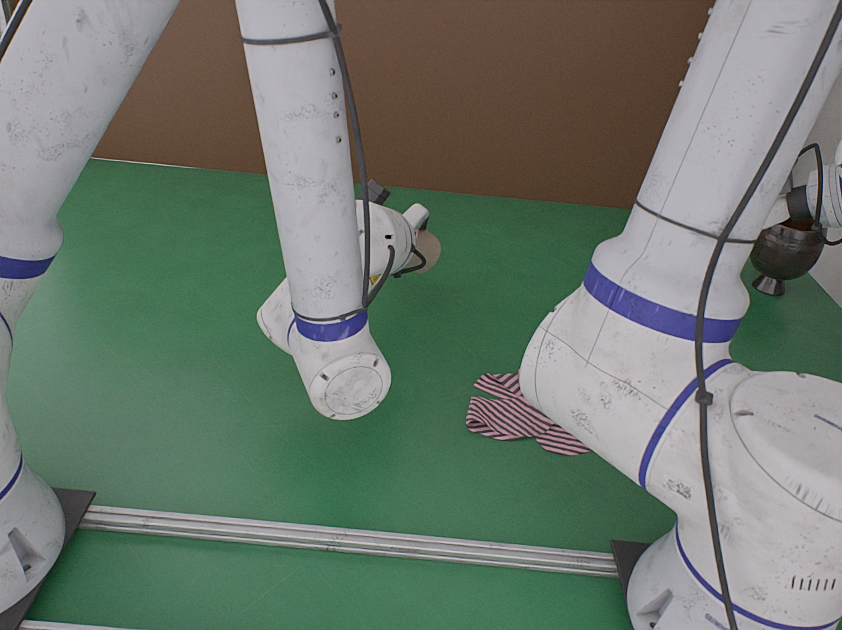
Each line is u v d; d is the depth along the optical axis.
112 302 1.205
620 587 0.791
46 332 1.115
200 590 0.744
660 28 1.531
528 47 1.566
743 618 0.618
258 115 0.648
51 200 0.718
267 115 0.634
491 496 0.893
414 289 1.329
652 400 0.644
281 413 0.995
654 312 0.633
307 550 0.799
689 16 1.516
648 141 1.668
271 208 1.590
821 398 0.611
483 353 1.165
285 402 1.016
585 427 0.702
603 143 1.676
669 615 0.675
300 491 0.873
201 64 1.621
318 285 0.733
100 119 0.697
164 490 0.857
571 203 1.763
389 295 1.302
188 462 0.900
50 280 1.249
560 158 1.701
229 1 1.544
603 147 1.681
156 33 0.682
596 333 0.675
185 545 0.791
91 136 0.703
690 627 0.657
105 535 0.794
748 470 0.570
